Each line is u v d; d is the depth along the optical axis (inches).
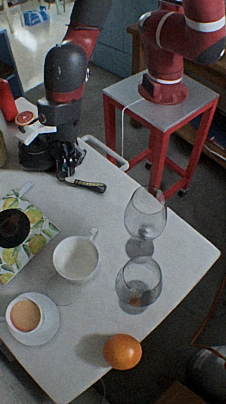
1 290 23.48
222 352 36.11
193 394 31.80
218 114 70.67
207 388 33.66
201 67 47.54
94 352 20.65
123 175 29.59
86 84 92.75
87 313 22.42
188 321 51.97
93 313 22.41
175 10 26.09
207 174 70.54
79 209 27.63
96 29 21.10
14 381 20.49
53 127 22.95
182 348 49.13
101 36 85.03
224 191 67.70
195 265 24.27
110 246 25.54
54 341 21.15
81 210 27.56
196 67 48.48
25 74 99.60
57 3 131.63
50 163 28.77
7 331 21.51
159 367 47.39
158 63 33.17
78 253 24.60
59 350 20.75
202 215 64.37
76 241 23.34
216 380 32.96
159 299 22.84
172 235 25.89
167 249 25.19
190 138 65.70
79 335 21.43
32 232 26.15
